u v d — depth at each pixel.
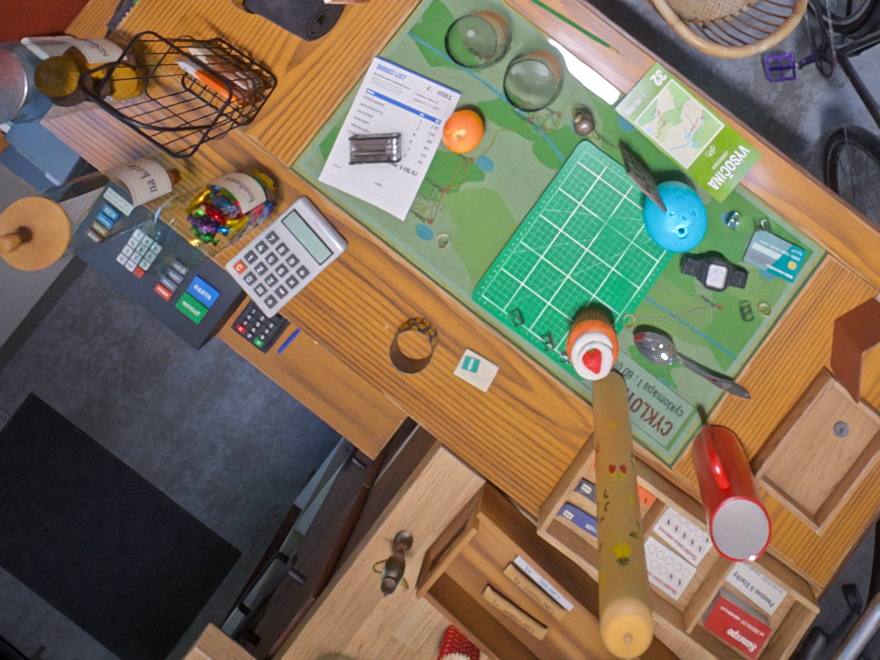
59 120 0.626
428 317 0.622
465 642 0.589
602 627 0.376
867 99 1.157
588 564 0.584
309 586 0.683
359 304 0.621
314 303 0.621
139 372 1.521
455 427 0.617
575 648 0.604
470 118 0.595
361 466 0.859
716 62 1.582
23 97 0.477
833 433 0.616
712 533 0.524
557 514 0.598
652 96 0.631
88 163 0.743
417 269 0.626
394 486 0.710
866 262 0.631
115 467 1.506
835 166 1.483
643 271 0.625
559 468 0.616
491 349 0.621
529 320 0.621
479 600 0.605
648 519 0.600
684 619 0.597
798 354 0.625
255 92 0.581
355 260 0.623
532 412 0.619
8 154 0.740
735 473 0.553
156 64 0.579
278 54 0.633
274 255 0.603
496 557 0.607
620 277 0.624
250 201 0.561
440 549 0.590
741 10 1.229
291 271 0.604
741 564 0.607
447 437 0.616
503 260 0.623
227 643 0.626
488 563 0.607
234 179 0.568
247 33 0.633
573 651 0.604
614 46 0.638
